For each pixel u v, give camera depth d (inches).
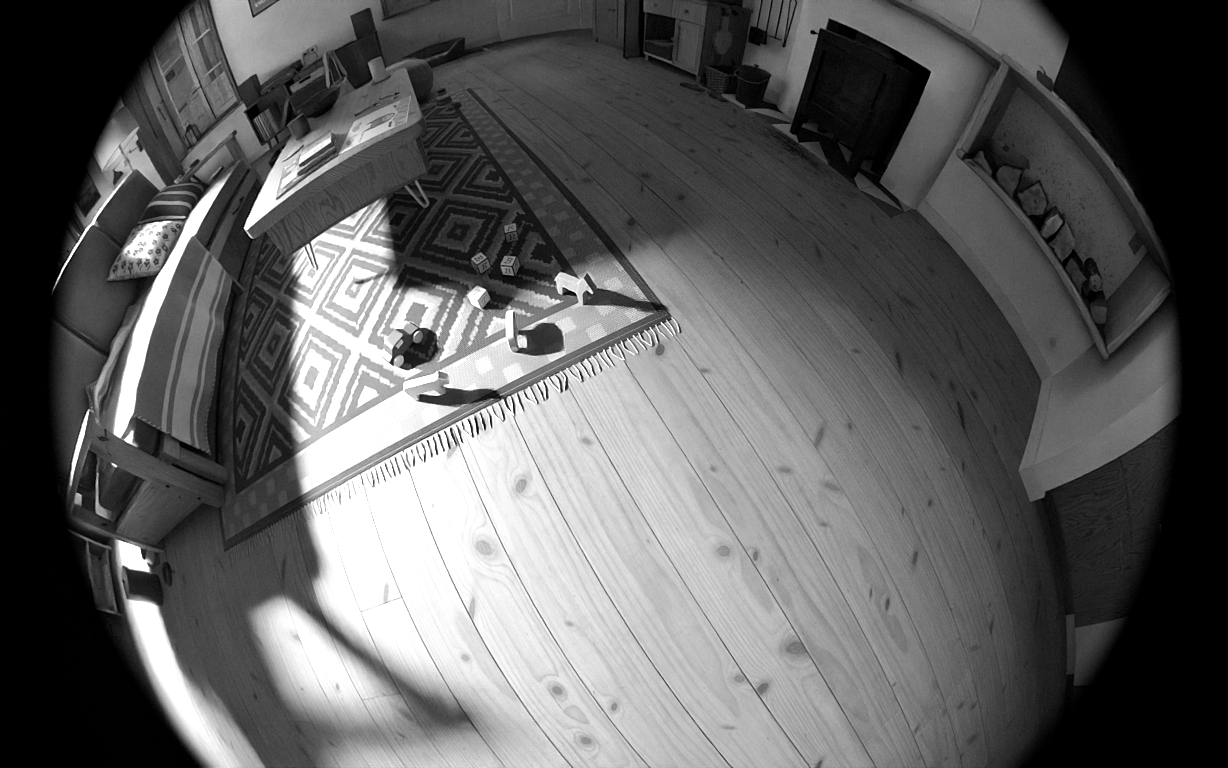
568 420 30.51
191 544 19.73
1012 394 31.79
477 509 26.95
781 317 35.64
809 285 37.91
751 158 50.55
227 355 32.98
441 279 37.26
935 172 40.48
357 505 26.22
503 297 35.96
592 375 32.39
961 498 26.01
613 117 55.93
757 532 26.32
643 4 60.86
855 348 34.23
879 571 23.83
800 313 35.99
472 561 25.01
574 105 59.03
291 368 32.11
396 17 69.30
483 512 26.86
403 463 28.17
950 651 17.99
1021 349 35.90
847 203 46.94
